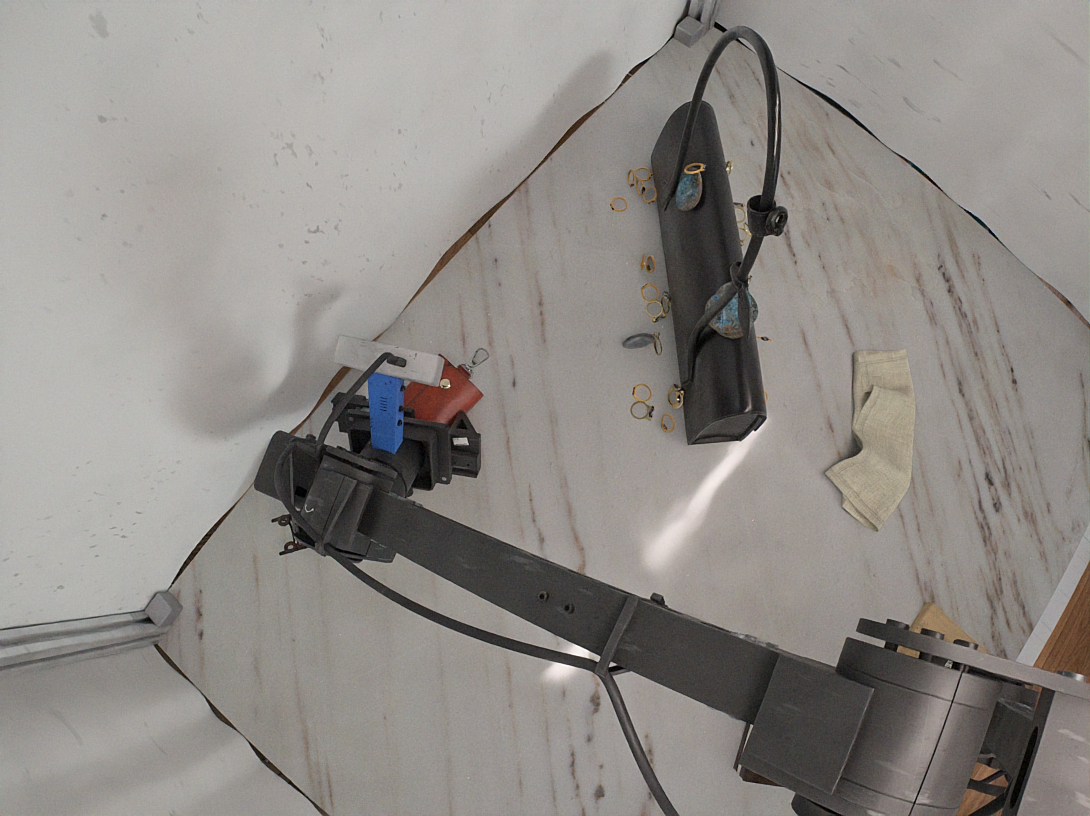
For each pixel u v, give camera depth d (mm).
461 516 680
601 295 725
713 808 613
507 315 722
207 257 410
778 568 663
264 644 654
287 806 582
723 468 685
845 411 695
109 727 477
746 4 735
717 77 784
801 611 653
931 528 666
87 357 366
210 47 288
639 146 763
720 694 256
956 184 722
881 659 211
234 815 510
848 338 711
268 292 500
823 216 742
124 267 346
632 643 288
